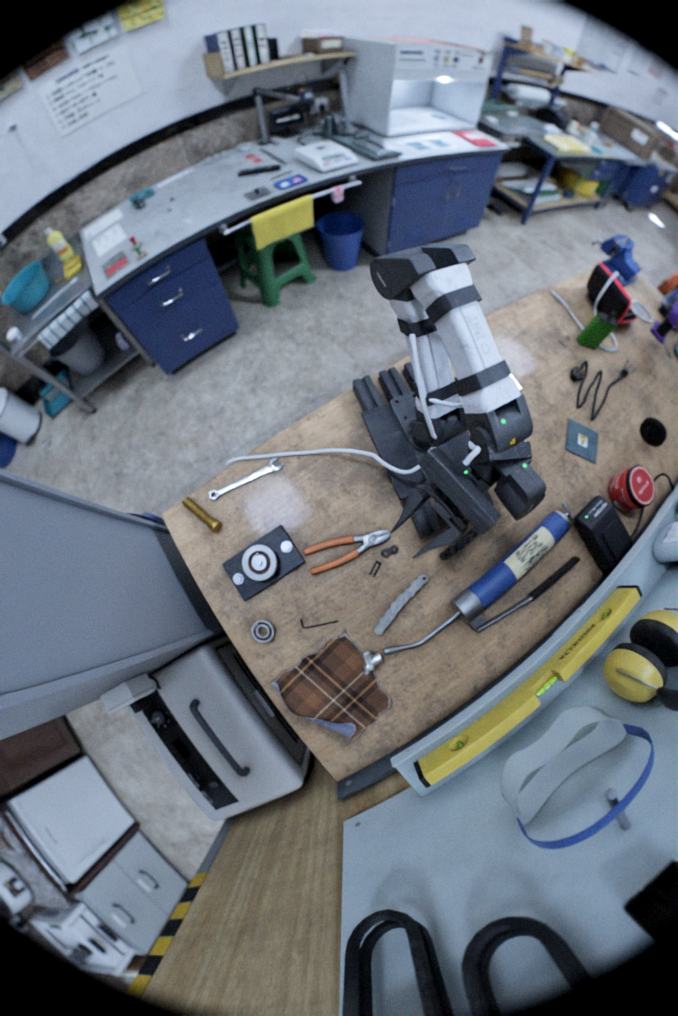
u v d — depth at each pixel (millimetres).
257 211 1698
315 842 433
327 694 642
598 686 387
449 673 647
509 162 2076
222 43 544
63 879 582
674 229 2308
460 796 367
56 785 949
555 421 760
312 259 1940
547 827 226
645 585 472
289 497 729
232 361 1775
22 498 358
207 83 783
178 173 1159
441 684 643
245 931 236
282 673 652
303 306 1848
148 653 447
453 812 342
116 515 609
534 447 746
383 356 1763
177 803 1271
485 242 1992
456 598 645
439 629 635
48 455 1691
